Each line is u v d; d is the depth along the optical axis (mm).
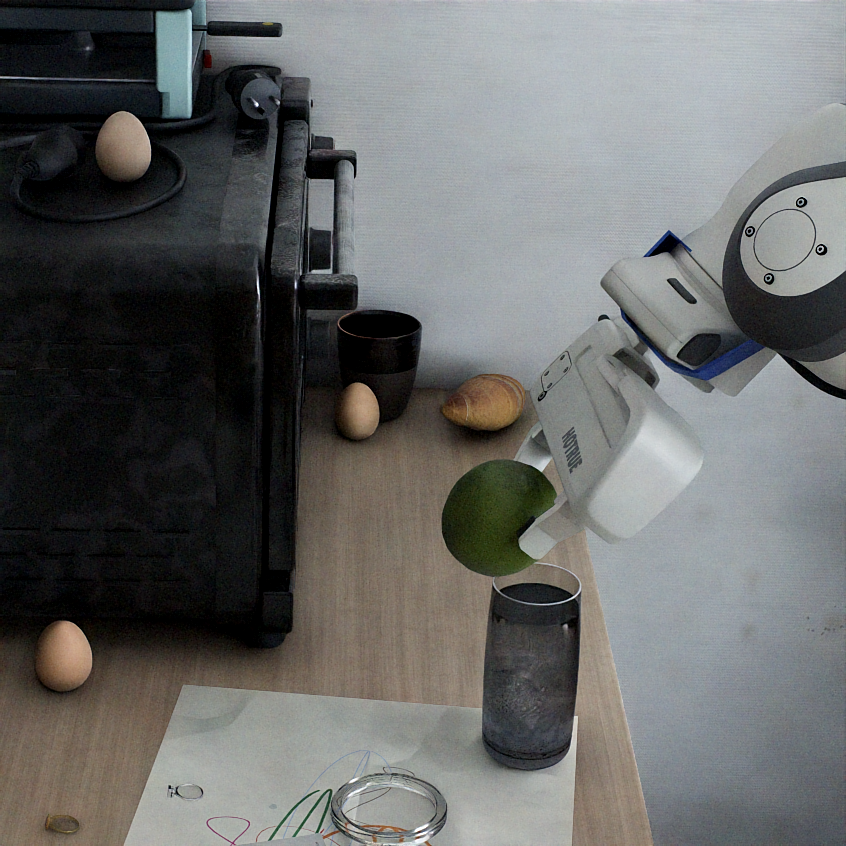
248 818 1471
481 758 1550
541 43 2020
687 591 2265
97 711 1588
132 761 1529
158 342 1548
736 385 1275
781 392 2175
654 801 2372
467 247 2101
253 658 1666
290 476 1610
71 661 1586
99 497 1597
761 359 1270
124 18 1761
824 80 2044
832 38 2027
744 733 2339
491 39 2017
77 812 1470
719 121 2057
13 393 1561
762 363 1275
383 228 2090
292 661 1664
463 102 2041
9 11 1756
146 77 1803
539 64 2028
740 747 2347
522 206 2085
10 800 1480
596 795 1513
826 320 1117
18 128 1754
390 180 2070
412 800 1498
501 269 2111
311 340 2030
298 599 1753
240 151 1746
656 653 2295
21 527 1605
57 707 1591
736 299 1149
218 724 1577
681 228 2100
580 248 2105
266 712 1595
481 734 1579
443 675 1653
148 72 1817
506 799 1503
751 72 2038
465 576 1800
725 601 2271
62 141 1645
